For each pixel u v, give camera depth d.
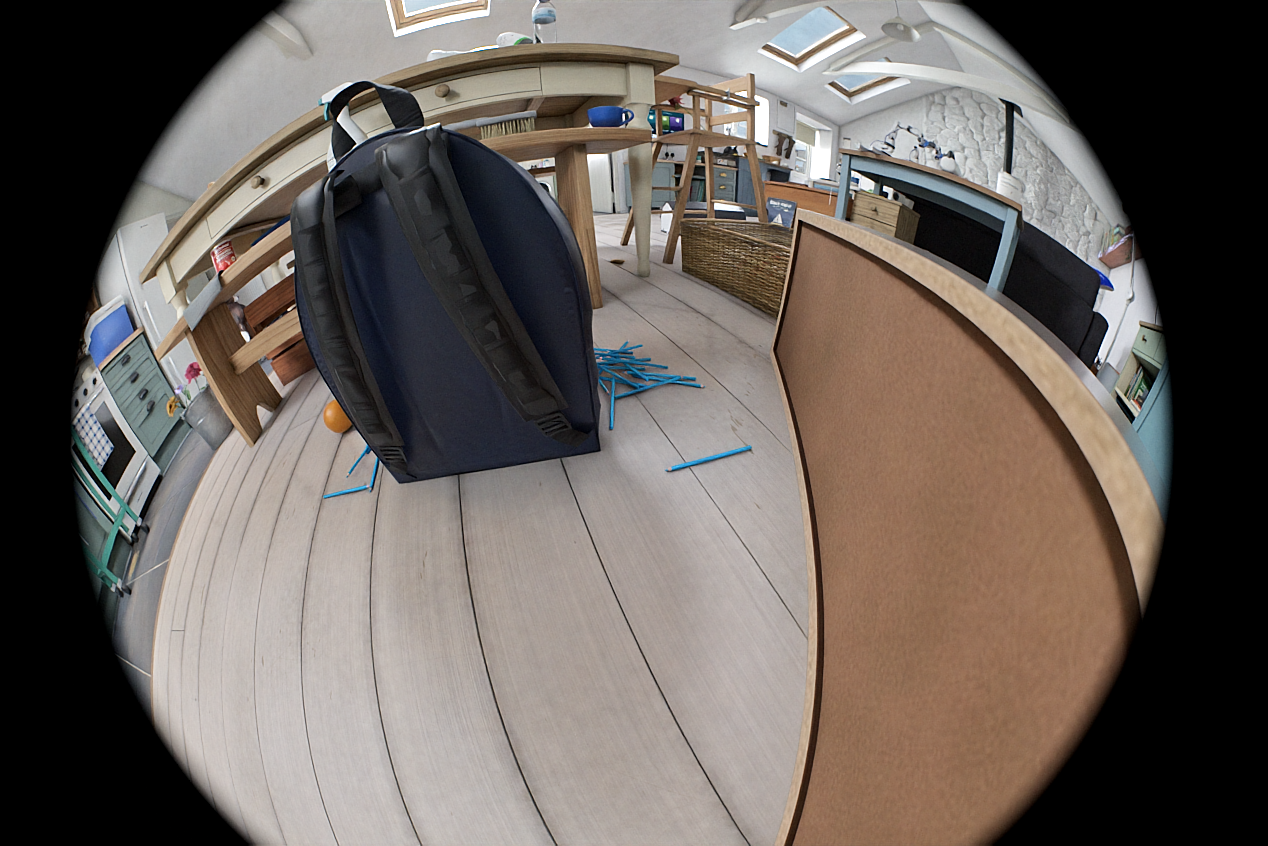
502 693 0.200
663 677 0.212
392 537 0.311
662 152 2.527
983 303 0.072
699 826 0.105
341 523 0.321
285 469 0.399
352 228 0.152
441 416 0.310
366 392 0.231
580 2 0.730
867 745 0.085
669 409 0.454
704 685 0.203
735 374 0.513
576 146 0.470
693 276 0.937
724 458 0.382
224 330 0.338
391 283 0.199
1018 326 0.051
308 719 0.120
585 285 0.261
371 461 0.407
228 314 0.346
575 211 0.605
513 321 0.224
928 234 1.117
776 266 0.598
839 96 1.744
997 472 0.072
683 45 1.375
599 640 0.239
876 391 0.200
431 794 0.111
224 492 0.343
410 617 0.243
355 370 0.207
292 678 0.148
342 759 0.104
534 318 0.259
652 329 0.645
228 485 0.361
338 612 0.230
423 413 0.301
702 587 0.269
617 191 2.738
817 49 1.059
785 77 1.679
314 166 0.297
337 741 0.118
